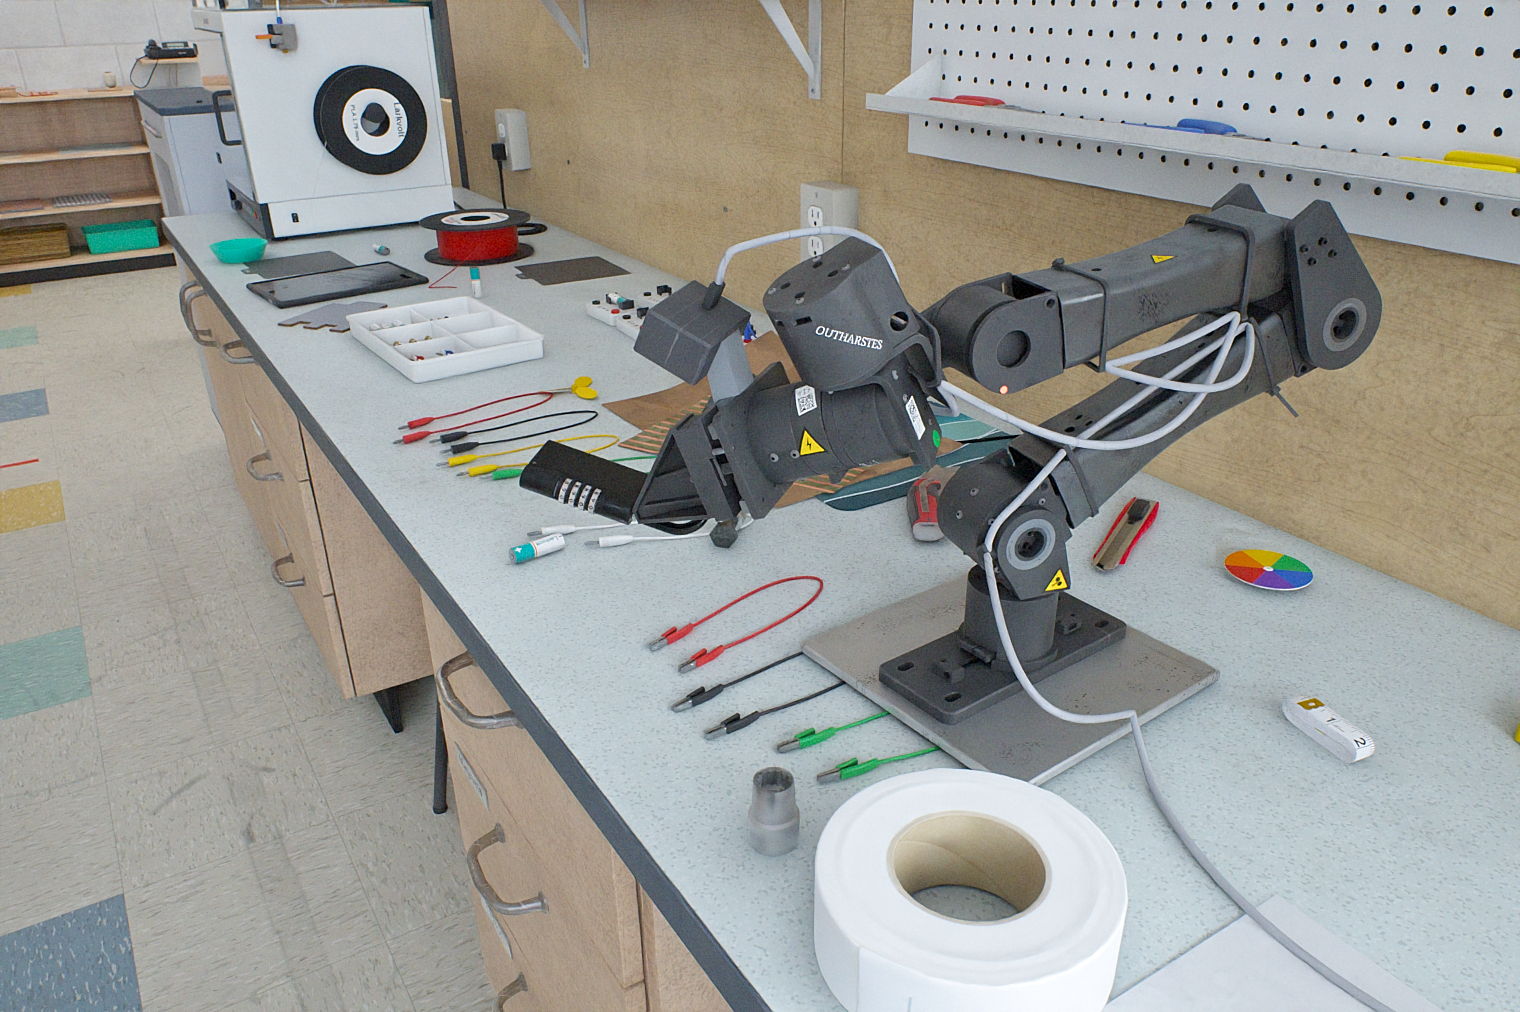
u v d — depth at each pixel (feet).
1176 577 3.100
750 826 2.136
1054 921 1.747
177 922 5.262
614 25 6.192
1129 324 2.292
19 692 6.997
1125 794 2.281
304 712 6.780
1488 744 2.408
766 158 5.234
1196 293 2.320
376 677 6.369
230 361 5.912
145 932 5.207
